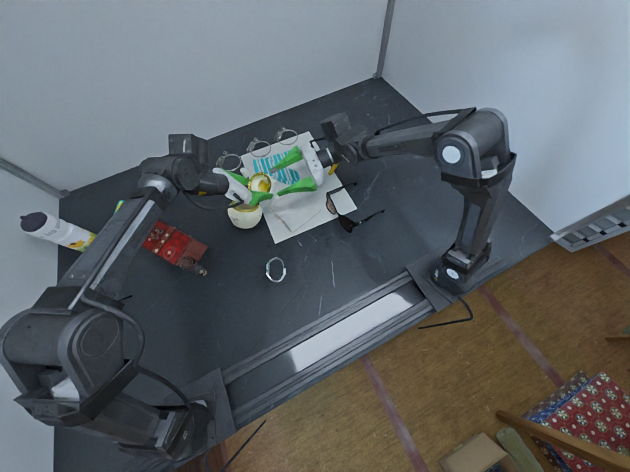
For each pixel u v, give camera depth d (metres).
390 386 1.258
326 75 0.977
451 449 1.132
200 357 0.601
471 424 1.170
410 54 0.889
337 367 0.575
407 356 1.316
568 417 1.035
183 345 0.616
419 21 0.797
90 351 0.245
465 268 0.460
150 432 0.351
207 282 0.690
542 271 1.487
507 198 0.762
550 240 0.683
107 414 0.283
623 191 0.529
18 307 0.592
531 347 1.303
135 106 0.757
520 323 1.360
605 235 1.327
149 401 0.564
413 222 0.742
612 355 1.267
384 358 1.318
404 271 0.673
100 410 0.264
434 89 0.860
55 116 0.687
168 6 0.615
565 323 1.348
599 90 0.496
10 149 0.699
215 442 0.490
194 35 0.685
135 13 0.598
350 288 0.659
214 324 0.636
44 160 0.761
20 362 0.238
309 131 0.951
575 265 1.492
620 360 1.255
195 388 0.540
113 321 0.271
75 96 0.672
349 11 0.823
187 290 0.682
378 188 0.807
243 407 0.524
